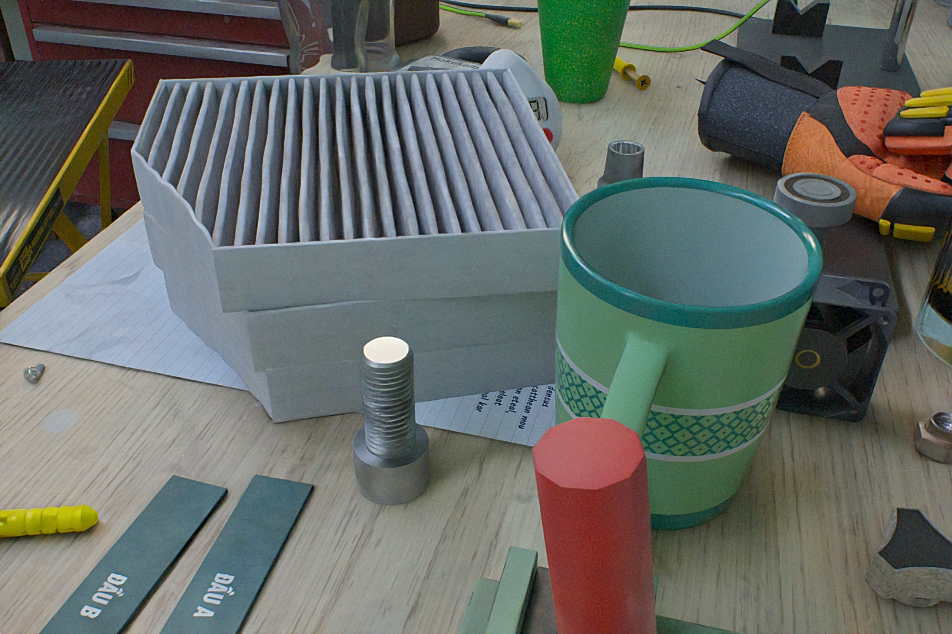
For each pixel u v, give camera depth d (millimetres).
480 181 406
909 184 492
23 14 1952
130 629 309
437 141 478
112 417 399
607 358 305
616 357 302
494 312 389
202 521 347
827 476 375
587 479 120
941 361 443
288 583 326
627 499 121
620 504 121
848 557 340
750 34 813
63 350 437
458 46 836
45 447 383
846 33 820
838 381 397
